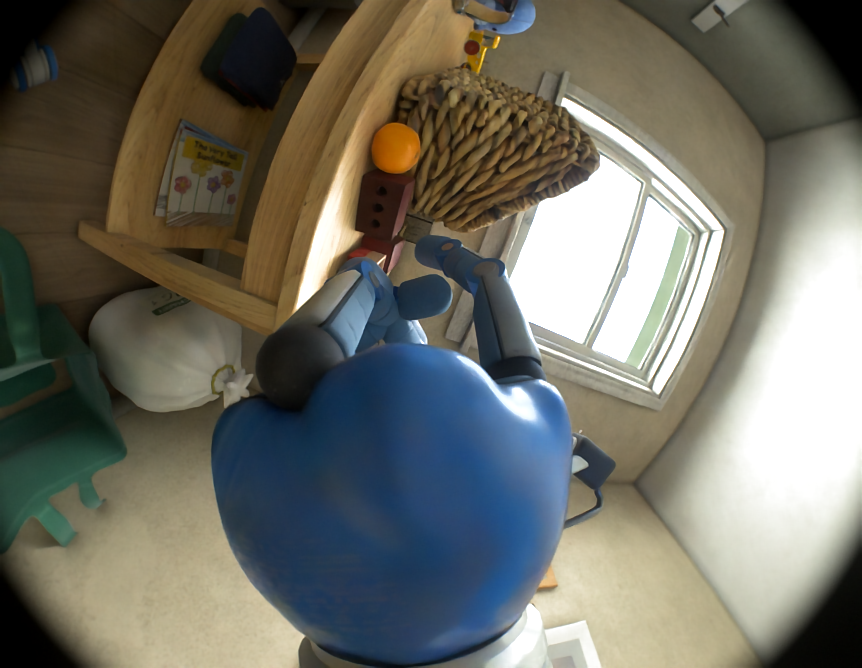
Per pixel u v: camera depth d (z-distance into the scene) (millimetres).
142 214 285
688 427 761
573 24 382
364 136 186
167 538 227
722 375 663
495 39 263
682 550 452
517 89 296
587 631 235
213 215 477
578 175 211
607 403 779
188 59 177
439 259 119
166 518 261
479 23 199
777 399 361
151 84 151
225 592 204
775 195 383
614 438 830
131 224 268
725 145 434
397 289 111
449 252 114
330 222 209
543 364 727
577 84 475
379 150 199
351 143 172
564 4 347
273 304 242
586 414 793
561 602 339
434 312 106
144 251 224
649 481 838
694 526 481
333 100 182
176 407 386
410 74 190
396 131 187
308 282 216
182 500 320
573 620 281
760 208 481
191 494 347
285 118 546
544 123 199
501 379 56
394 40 134
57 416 171
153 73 139
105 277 318
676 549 465
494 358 66
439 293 101
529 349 64
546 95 493
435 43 189
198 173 368
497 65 480
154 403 355
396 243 332
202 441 494
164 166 282
